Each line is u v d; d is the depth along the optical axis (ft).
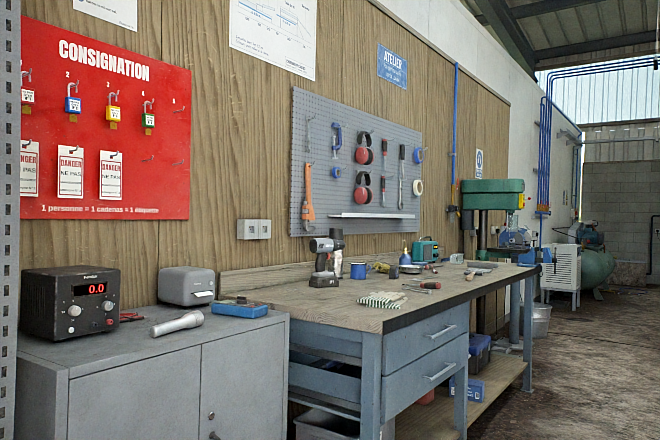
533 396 11.222
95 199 5.078
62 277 3.961
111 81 5.193
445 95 13.028
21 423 3.585
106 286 4.266
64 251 4.866
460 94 13.959
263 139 7.192
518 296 15.626
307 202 7.829
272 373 5.144
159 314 5.136
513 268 10.657
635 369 13.547
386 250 10.497
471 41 14.770
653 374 13.173
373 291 6.972
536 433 9.322
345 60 8.961
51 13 4.724
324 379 5.881
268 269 7.182
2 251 3.035
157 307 5.500
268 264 7.356
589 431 9.506
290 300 6.102
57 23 4.770
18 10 3.082
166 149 5.771
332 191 8.590
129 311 5.261
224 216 6.593
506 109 17.935
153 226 5.686
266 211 7.287
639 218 32.236
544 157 23.085
